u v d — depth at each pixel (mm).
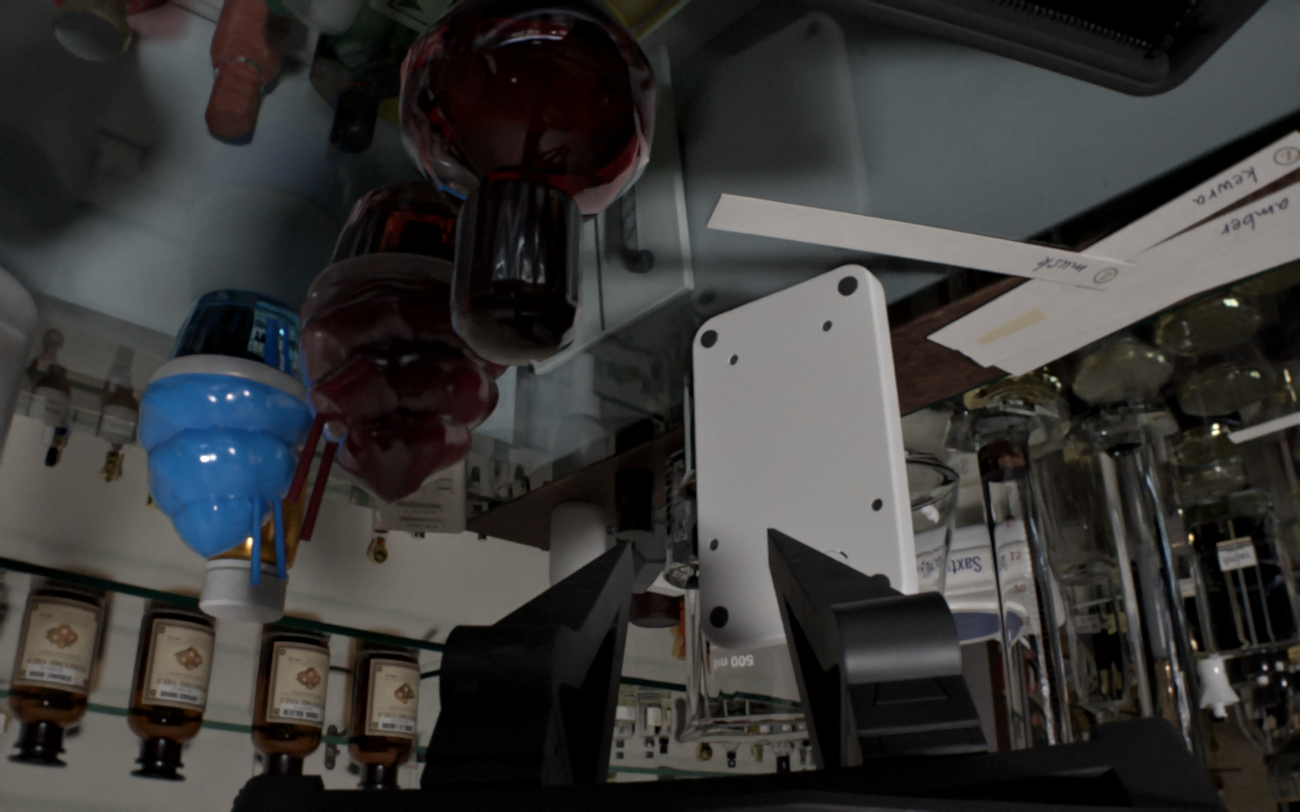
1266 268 322
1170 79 226
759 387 336
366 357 257
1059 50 220
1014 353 383
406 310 258
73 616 1022
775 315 342
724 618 313
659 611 1756
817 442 313
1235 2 199
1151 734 136
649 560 562
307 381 278
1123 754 133
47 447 1264
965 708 147
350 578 1512
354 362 258
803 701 201
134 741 1216
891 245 318
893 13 211
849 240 315
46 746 971
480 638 166
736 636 309
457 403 268
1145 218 300
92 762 1171
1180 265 324
